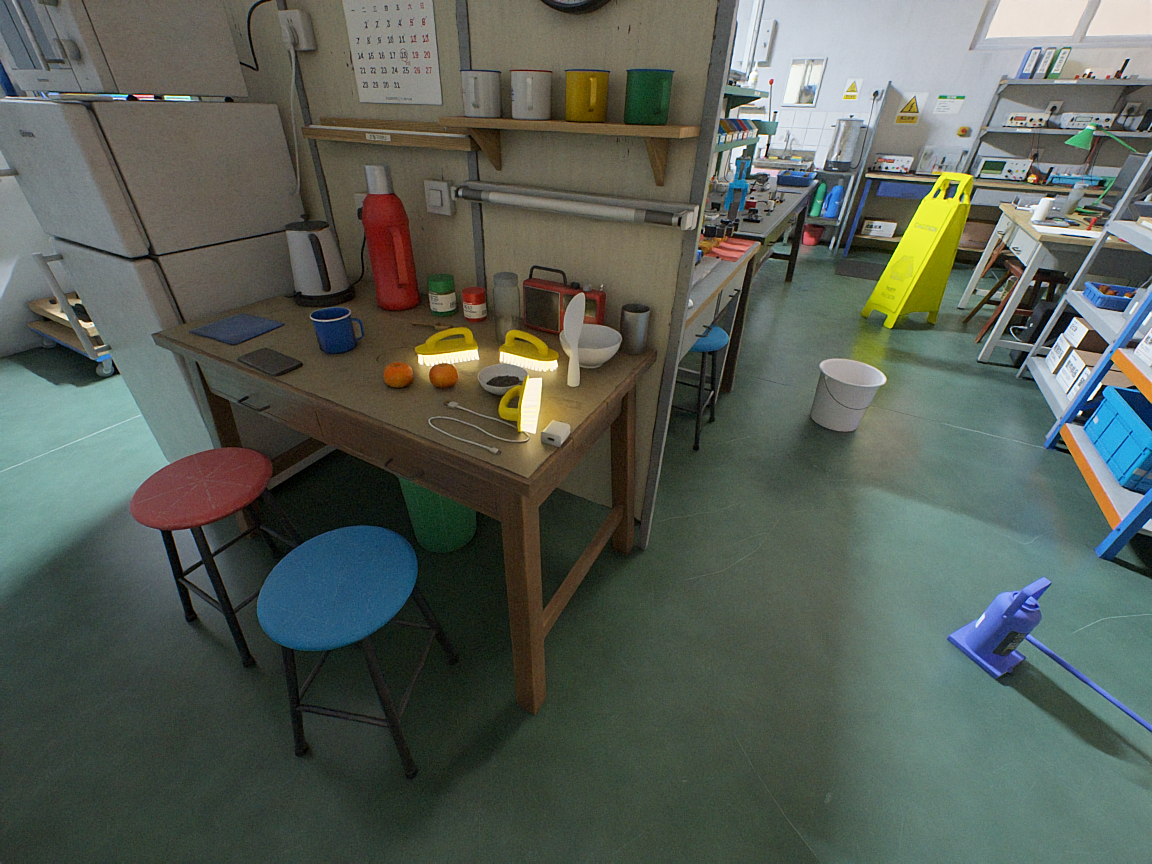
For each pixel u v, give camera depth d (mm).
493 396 1043
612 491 1502
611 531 1465
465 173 1315
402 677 1274
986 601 1515
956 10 4307
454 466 888
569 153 1152
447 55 1185
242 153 1419
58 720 1168
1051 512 1862
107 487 1857
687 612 1457
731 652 1353
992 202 4271
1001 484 1996
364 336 1289
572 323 1021
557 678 1281
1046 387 2445
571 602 1477
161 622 1390
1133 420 1786
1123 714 1237
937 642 1394
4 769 1081
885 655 1357
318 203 1646
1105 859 994
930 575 1595
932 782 1102
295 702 1030
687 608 1469
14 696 1212
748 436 2246
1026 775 1118
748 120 3345
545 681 1212
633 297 1245
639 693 1253
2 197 2569
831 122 5081
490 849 985
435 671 1289
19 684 1236
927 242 3168
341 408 993
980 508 1872
